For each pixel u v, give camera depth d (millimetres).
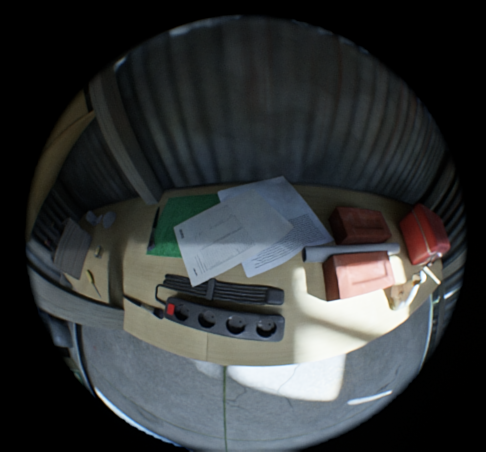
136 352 332
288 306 271
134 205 496
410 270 243
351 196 435
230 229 380
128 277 320
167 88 197
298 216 393
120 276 321
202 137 384
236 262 328
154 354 346
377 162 348
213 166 495
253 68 169
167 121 299
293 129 348
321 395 211
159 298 291
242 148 421
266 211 404
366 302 241
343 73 109
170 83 184
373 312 221
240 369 336
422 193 333
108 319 189
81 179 371
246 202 429
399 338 228
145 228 415
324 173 482
